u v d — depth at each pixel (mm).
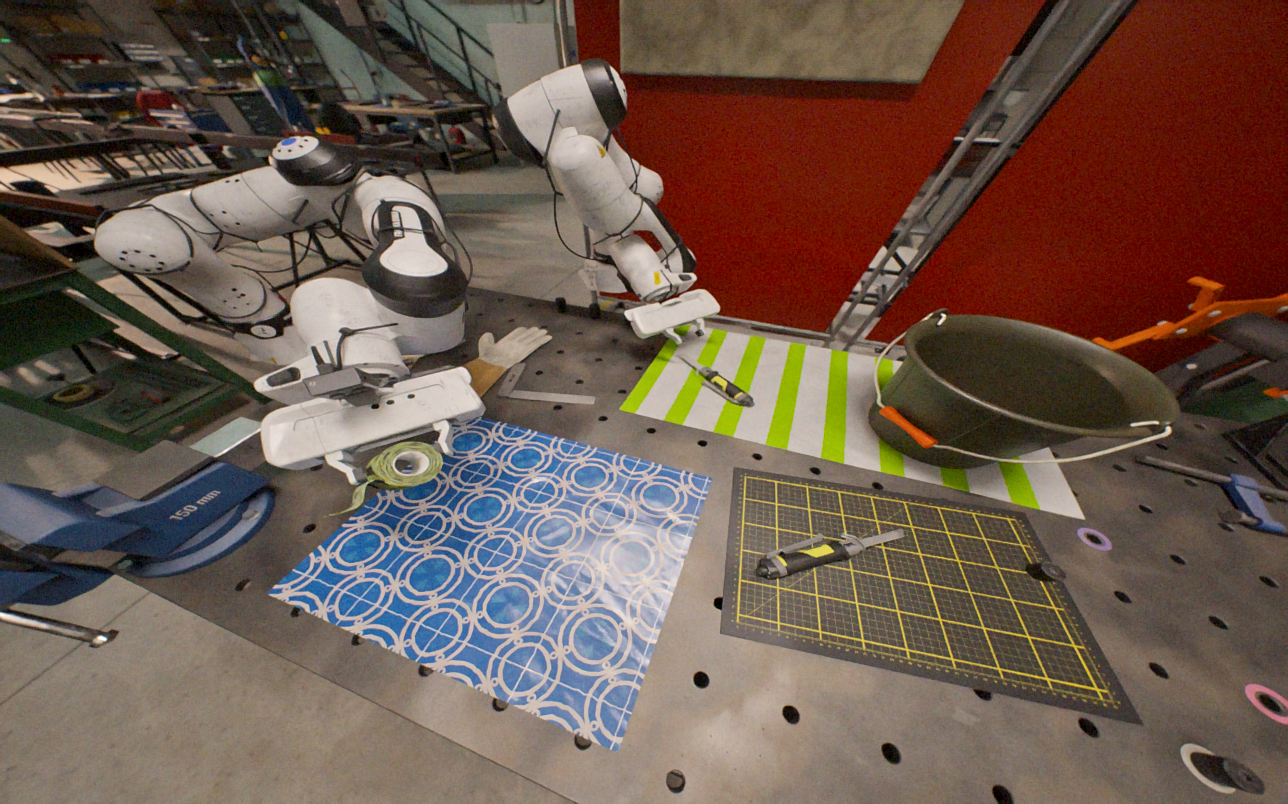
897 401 625
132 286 2688
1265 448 657
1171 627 471
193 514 498
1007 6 892
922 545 545
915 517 578
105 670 1026
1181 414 759
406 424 389
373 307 458
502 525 563
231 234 642
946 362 701
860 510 586
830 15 966
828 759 379
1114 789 366
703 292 798
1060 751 385
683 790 362
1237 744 391
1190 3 816
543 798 859
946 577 511
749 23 1023
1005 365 661
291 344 822
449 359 868
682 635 459
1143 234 1164
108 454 1573
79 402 1543
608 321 1000
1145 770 376
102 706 970
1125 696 417
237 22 6617
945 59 991
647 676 428
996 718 404
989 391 698
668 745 385
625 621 469
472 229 3639
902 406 614
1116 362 550
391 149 2212
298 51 6739
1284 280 1152
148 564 497
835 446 685
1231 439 700
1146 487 627
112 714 959
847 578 509
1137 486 628
